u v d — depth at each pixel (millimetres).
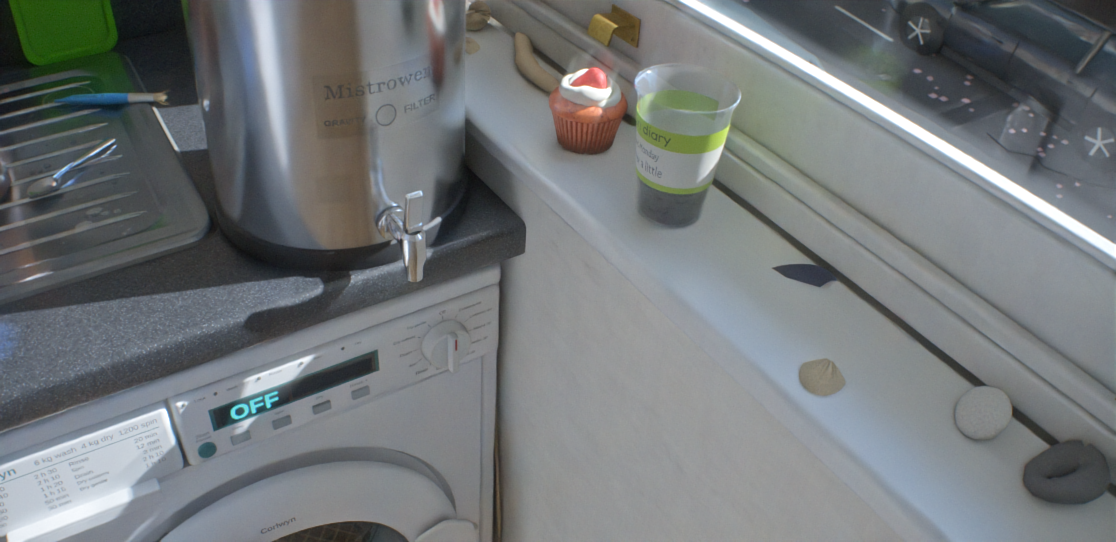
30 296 783
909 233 698
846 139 725
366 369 931
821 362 647
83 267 808
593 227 790
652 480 850
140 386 793
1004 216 618
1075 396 588
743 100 817
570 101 851
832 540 644
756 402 676
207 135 810
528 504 1146
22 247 835
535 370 1001
